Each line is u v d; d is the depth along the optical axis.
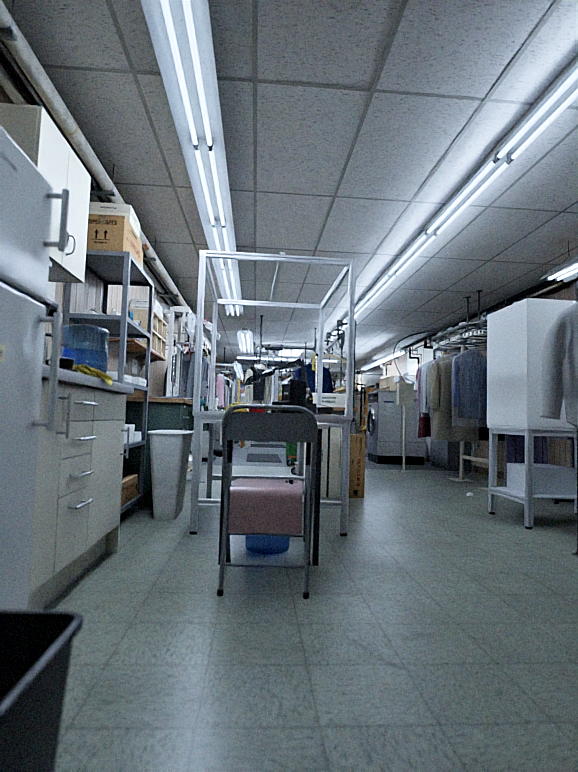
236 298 6.666
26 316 1.318
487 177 3.253
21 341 1.295
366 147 3.024
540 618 1.908
